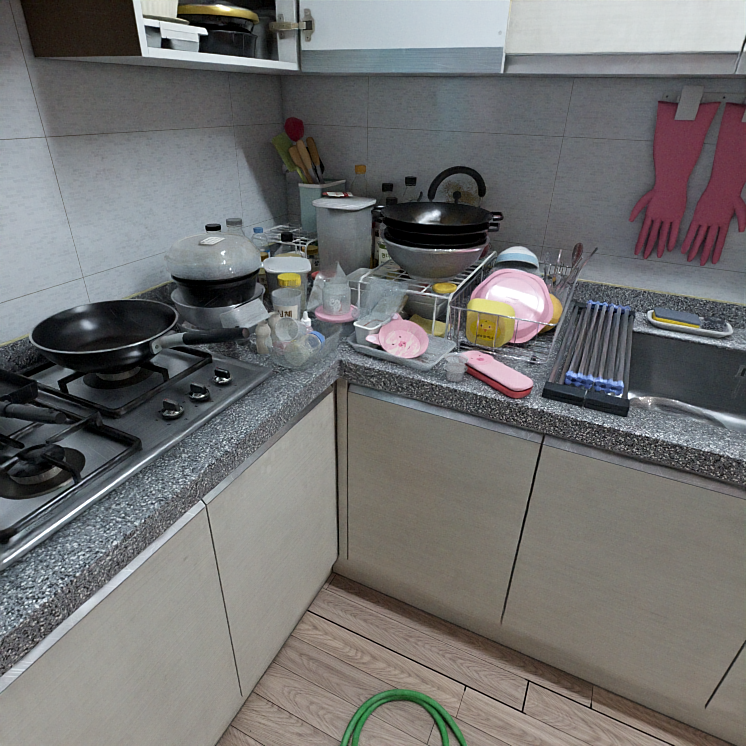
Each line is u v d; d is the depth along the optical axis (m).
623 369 1.060
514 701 1.324
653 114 1.262
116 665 0.766
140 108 1.218
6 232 1.014
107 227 1.212
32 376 1.059
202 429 0.916
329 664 1.400
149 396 0.976
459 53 1.082
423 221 1.371
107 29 0.884
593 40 1.007
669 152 1.259
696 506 0.963
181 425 0.914
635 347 1.382
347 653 1.429
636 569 1.083
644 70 0.992
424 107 1.492
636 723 1.283
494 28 1.036
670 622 1.103
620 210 1.384
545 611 1.252
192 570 0.884
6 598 0.605
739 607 1.015
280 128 1.707
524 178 1.455
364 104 1.565
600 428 0.959
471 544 1.265
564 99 1.330
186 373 1.053
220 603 0.991
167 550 0.812
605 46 1.003
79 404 0.952
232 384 1.046
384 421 1.216
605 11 0.980
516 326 1.201
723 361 1.301
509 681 1.369
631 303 1.467
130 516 0.726
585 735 1.256
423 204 1.369
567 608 1.216
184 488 0.784
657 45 0.968
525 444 1.070
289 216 1.861
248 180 1.623
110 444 0.861
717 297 1.372
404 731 1.256
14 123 0.982
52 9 0.917
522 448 1.078
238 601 1.052
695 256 1.353
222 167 1.507
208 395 0.991
